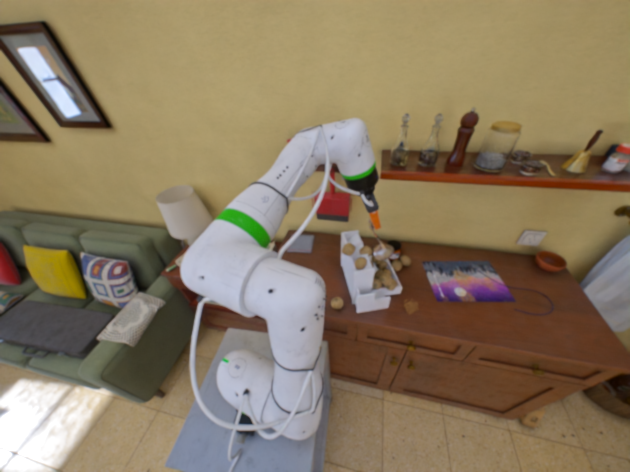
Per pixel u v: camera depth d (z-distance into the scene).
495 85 0.724
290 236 1.269
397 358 1.046
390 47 0.718
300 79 0.828
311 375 0.442
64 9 0.847
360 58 0.752
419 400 1.390
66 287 1.479
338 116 0.881
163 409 1.430
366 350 1.080
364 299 0.854
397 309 0.911
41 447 1.331
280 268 0.389
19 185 1.630
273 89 0.868
